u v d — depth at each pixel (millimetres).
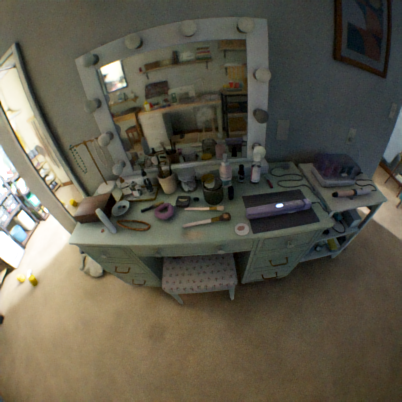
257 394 512
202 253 666
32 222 1730
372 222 1205
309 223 554
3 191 1245
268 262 772
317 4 284
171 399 532
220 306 1006
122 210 733
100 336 844
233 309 977
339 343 602
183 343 833
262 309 941
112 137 688
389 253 908
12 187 1473
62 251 1460
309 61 496
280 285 1041
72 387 468
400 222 1072
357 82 502
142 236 618
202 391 575
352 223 782
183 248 633
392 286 695
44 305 966
